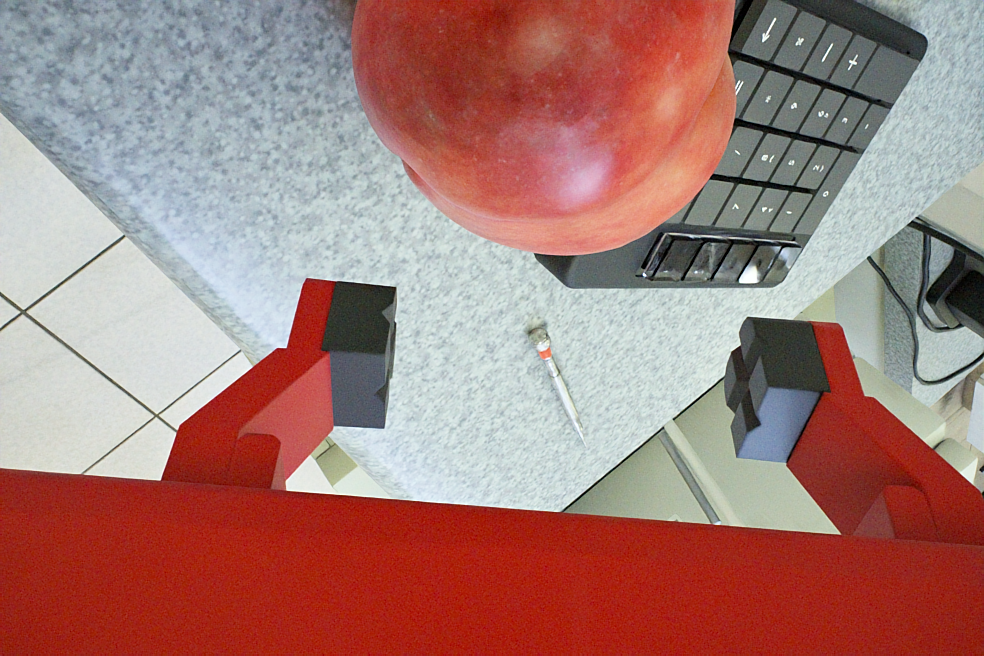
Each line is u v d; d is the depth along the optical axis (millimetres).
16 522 104
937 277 929
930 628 104
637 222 216
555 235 215
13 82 197
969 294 921
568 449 411
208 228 244
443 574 104
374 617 100
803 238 393
